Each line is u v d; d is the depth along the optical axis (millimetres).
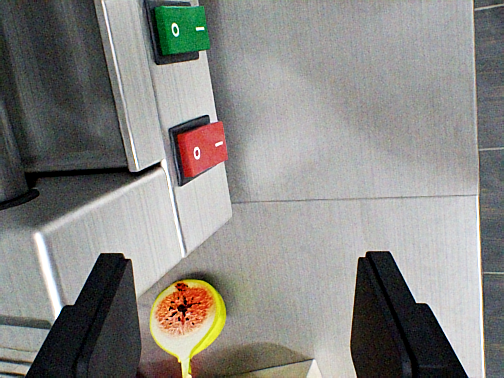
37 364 96
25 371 444
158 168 239
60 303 176
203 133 262
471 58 250
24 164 265
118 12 208
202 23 259
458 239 278
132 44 216
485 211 1169
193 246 262
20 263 174
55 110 250
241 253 337
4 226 177
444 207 276
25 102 257
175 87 252
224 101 310
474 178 266
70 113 247
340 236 305
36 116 256
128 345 117
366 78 273
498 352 1253
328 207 303
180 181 250
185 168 251
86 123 245
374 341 105
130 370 119
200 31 258
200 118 272
